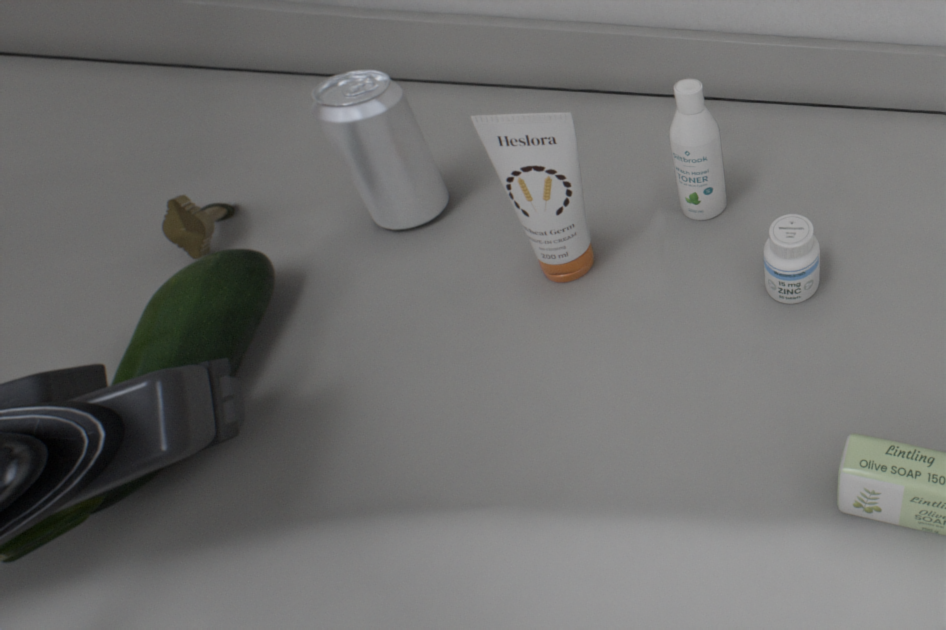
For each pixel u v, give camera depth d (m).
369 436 0.558
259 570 0.501
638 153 0.829
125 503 0.540
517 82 0.914
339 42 0.883
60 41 0.897
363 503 0.523
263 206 0.737
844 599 0.485
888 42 0.891
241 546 0.512
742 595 0.484
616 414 0.578
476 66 0.900
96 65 0.902
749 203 0.774
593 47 0.878
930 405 0.599
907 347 0.642
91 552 0.523
